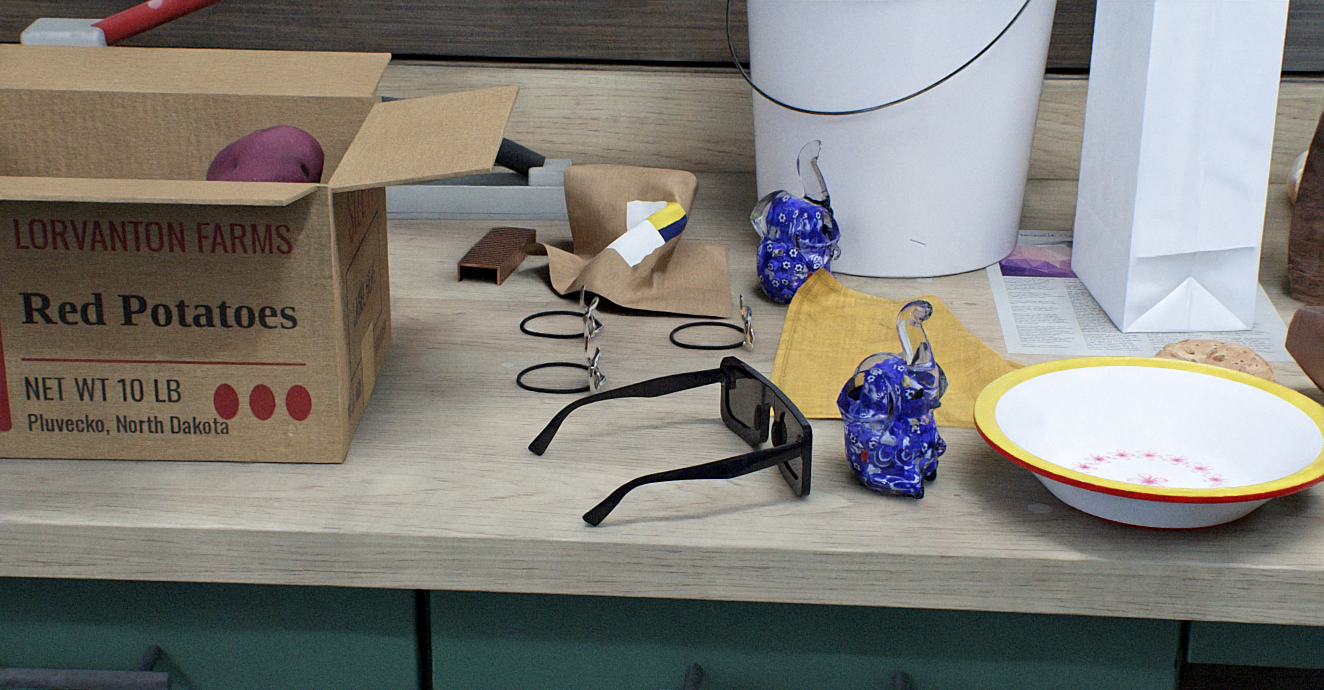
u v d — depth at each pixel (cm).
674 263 173.5
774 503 131.7
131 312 133.3
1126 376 141.1
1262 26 152.6
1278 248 179.0
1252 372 144.9
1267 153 155.6
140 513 129.9
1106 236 163.6
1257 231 157.6
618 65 199.3
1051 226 184.4
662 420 143.9
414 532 127.7
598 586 128.0
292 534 128.1
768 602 132.1
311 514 129.9
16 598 135.4
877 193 168.3
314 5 198.5
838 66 164.9
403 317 162.2
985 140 167.9
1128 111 157.4
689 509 130.8
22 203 131.0
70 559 129.6
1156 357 148.6
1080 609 126.4
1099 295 165.7
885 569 126.3
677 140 198.3
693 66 199.1
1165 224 157.1
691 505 131.4
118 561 129.5
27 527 129.0
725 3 195.8
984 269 173.6
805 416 144.3
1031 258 176.2
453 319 161.9
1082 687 132.7
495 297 166.6
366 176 131.9
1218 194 156.6
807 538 127.2
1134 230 157.1
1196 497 122.2
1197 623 130.6
